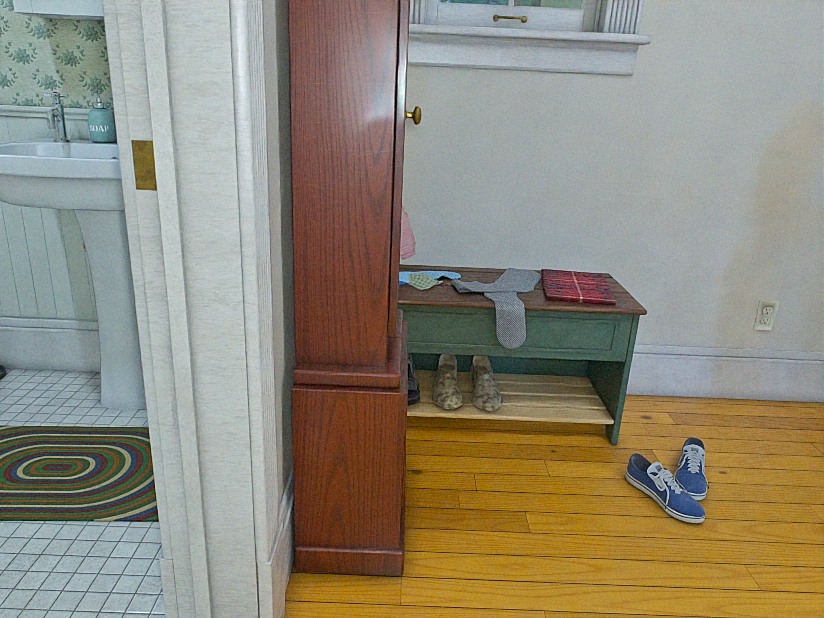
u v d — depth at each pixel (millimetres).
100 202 1668
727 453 1969
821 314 2235
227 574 1136
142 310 971
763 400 2328
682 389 2318
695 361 2279
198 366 997
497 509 1658
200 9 823
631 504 1703
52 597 1318
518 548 1520
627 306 1826
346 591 1369
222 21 828
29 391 2152
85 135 2041
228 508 1087
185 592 1150
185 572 1135
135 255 941
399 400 1278
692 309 2231
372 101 1132
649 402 2274
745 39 1934
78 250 2171
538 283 2007
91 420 1991
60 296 2228
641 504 1705
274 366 1116
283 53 1179
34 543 1466
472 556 1488
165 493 1084
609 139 2037
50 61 1967
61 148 1924
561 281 1976
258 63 912
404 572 1429
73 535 1497
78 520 1542
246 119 874
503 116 2015
